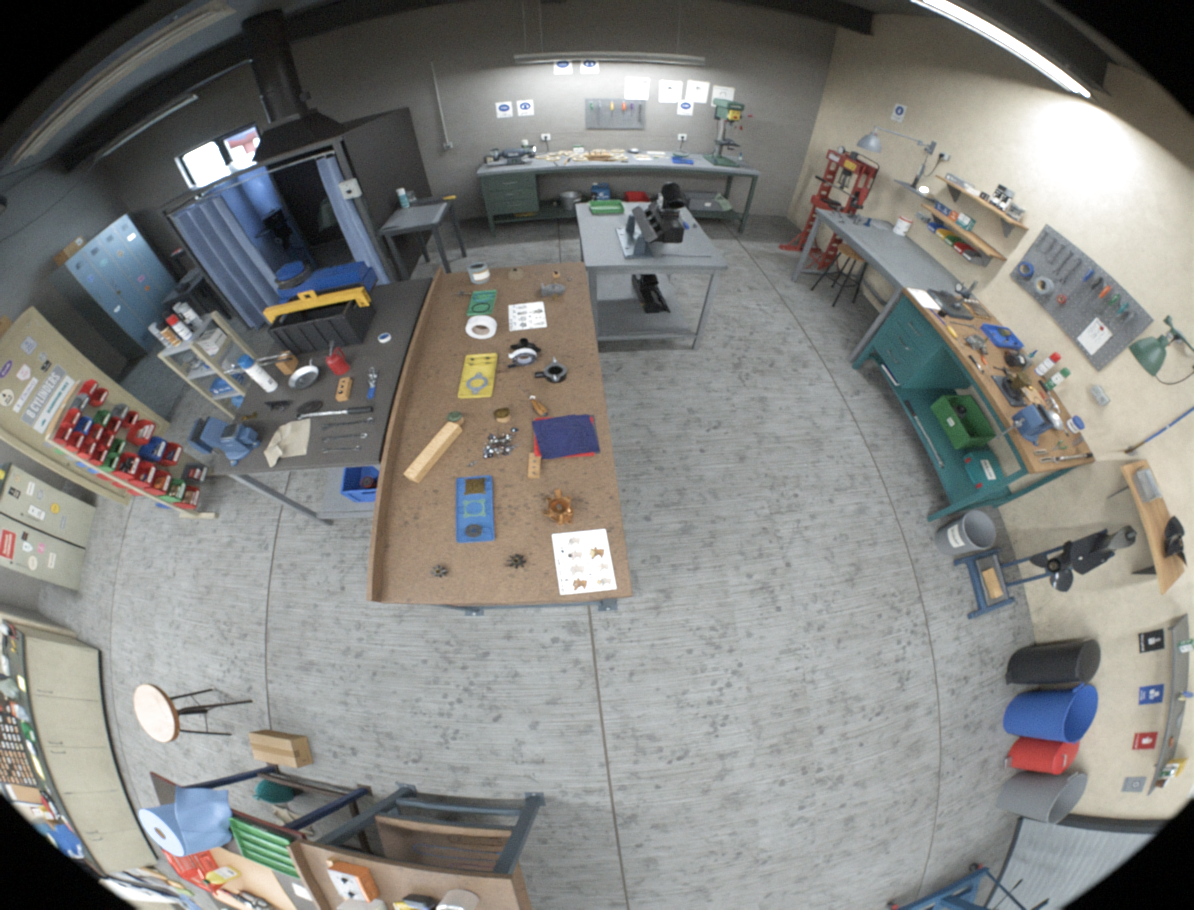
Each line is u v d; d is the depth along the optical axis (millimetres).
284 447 1374
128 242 2317
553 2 1479
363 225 2422
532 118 2907
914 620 1800
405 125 2550
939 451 2172
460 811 1168
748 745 1508
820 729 1522
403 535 1204
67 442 1019
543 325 1696
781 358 2805
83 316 2235
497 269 1955
